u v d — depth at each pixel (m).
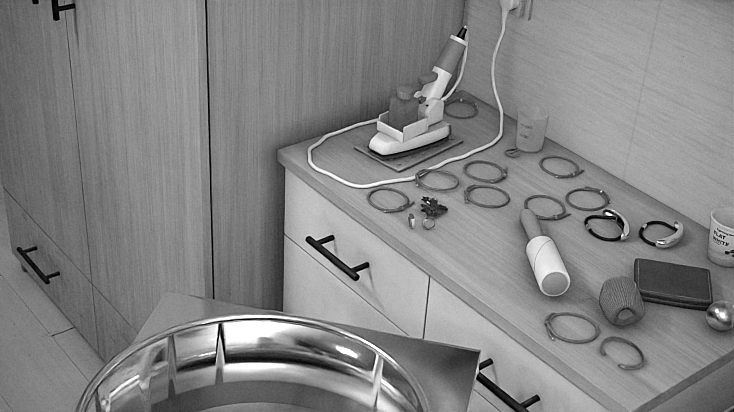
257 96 1.862
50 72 2.284
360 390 1.481
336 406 1.523
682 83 1.749
